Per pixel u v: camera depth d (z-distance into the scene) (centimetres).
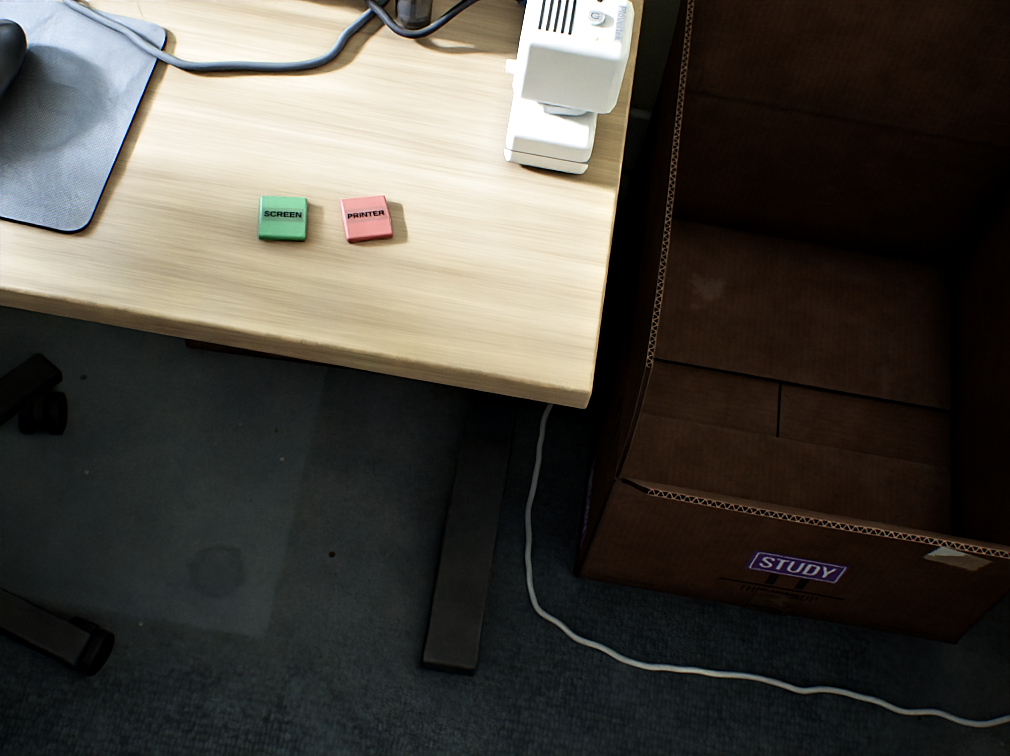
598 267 104.6
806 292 193.6
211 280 101.1
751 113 177.9
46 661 162.2
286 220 103.3
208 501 173.0
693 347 188.1
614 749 163.6
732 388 186.4
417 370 100.4
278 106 108.7
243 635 165.7
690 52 171.4
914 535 129.5
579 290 103.6
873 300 194.1
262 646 165.3
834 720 167.6
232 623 166.3
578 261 104.7
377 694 164.0
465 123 109.7
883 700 168.9
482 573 167.7
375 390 182.2
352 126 108.5
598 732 164.3
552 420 182.6
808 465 181.5
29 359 169.6
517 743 162.9
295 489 174.8
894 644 172.7
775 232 196.9
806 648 171.4
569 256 104.8
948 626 169.0
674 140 143.9
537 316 102.2
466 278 103.1
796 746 165.7
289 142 107.3
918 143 178.1
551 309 102.6
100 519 170.6
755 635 171.6
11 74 104.1
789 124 178.6
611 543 163.2
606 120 111.1
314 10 113.5
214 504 172.9
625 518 157.3
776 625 172.5
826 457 182.3
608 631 170.1
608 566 168.6
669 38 180.8
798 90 173.8
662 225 140.7
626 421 146.2
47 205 102.2
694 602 172.8
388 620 168.2
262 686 163.2
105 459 174.3
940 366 190.2
